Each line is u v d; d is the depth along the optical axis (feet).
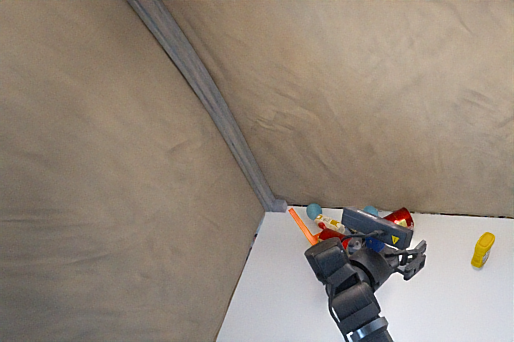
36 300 1.941
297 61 2.568
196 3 2.434
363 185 3.713
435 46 2.363
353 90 2.733
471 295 3.399
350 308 1.370
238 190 3.512
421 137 3.062
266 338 3.279
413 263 1.840
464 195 3.660
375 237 1.677
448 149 3.159
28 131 1.967
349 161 3.410
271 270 3.675
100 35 2.284
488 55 2.367
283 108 2.948
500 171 3.306
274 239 3.889
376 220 1.647
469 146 3.090
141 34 2.485
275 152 3.419
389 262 1.835
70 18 2.199
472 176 3.402
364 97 2.766
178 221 2.691
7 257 1.886
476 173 3.360
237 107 2.994
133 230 2.300
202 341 3.118
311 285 3.554
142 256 2.366
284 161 3.521
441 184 3.562
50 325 1.994
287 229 3.954
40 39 2.079
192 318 2.958
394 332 3.241
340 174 3.590
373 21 2.283
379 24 2.295
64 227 2.002
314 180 3.717
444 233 3.809
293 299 3.480
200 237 2.974
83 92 2.139
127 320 2.300
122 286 2.270
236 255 3.563
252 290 3.560
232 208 3.444
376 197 3.857
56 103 2.052
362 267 1.692
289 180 3.773
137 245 2.325
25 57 2.019
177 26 2.540
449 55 2.411
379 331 1.381
